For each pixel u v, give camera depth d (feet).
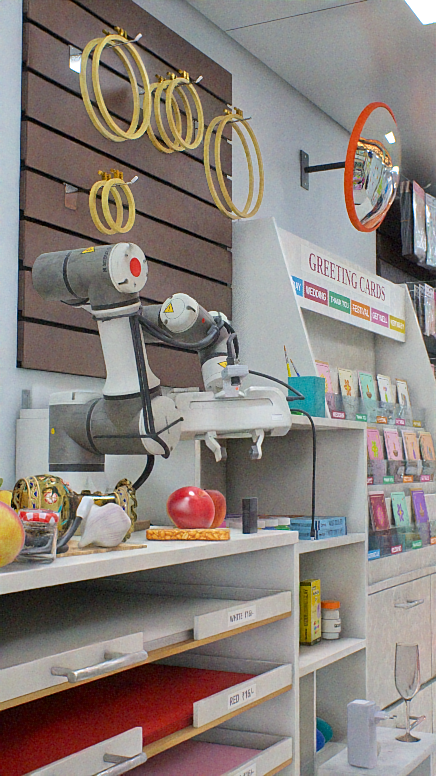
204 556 4.563
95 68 6.642
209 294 8.803
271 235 9.118
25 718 4.478
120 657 3.741
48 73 6.878
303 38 9.510
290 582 5.437
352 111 11.486
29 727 4.326
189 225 8.531
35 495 4.393
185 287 8.436
